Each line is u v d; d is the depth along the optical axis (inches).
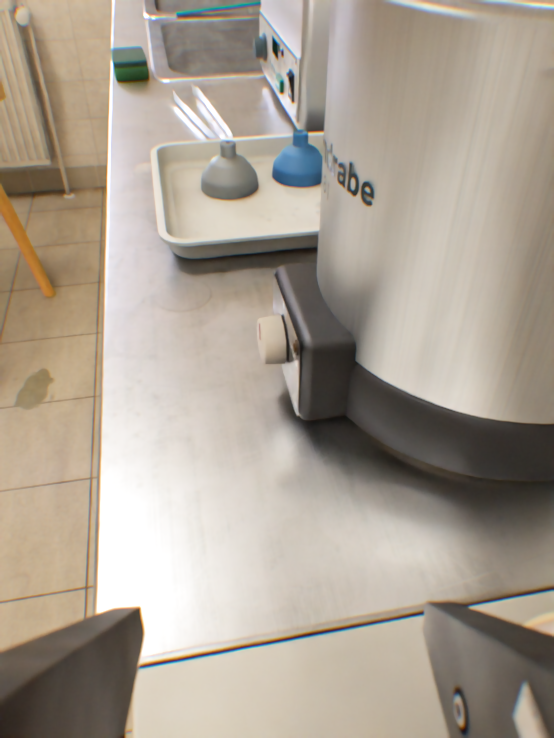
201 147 29.27
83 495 58.65
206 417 17.02
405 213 11.66
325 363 14.80
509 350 12.21
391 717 11.28
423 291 12.29
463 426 13.74
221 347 19.33
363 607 12.87
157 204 24.28
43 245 93.89
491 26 9.04
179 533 14.21
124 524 14.39
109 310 20.80
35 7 90.26
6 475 60.44
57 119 100.80
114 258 23.32
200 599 12.99
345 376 15.21
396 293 12.79
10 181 105.71
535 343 11.97
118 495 15.02
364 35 10.84
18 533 55.46
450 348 12.70
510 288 11.35
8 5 85.43
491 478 14.57
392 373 14.06
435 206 11.14
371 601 12.97
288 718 11.26
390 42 10.32
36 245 93.88
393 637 12.39
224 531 14.26
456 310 12.11
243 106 36.21
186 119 34.56
